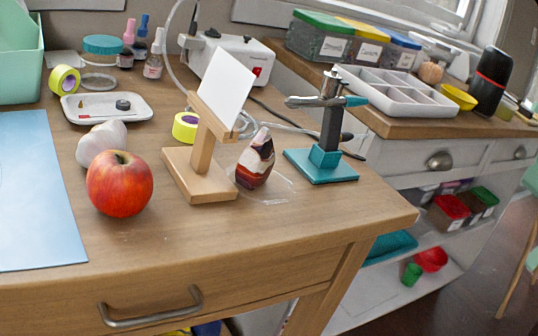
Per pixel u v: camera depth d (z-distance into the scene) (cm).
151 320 42.5
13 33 57.2
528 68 189.4
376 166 80.8
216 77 47.6
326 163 61.1
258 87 84.7
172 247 40.7
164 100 68.1
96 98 60.6
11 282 30.4
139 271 37.1
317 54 89.5
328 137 59.0
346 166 63.8
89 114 57.4
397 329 148.2
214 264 41.9
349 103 57.3
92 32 79.2
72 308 40.5
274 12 97.2
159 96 68.9
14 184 40.5
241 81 44.0
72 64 70.6
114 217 41.8
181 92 72.6
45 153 46.8
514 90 191.4
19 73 51.8
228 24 94.5
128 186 38.9
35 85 54.3
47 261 33.9
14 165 43.1
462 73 131.3
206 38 77.0
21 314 37.0
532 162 138.6
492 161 113.4
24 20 57.1
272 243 45.5
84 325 42.9
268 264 53.7
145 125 59.4
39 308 38.0
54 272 33.3
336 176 60.2
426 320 155.7
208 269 41.9
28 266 32.5
